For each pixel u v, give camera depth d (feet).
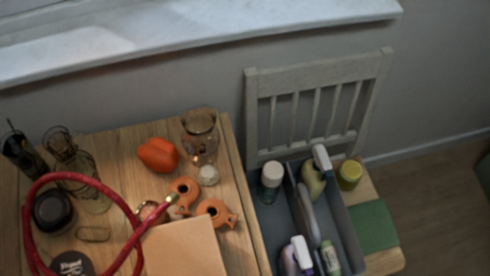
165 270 2.242
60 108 2.894
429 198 5.576
